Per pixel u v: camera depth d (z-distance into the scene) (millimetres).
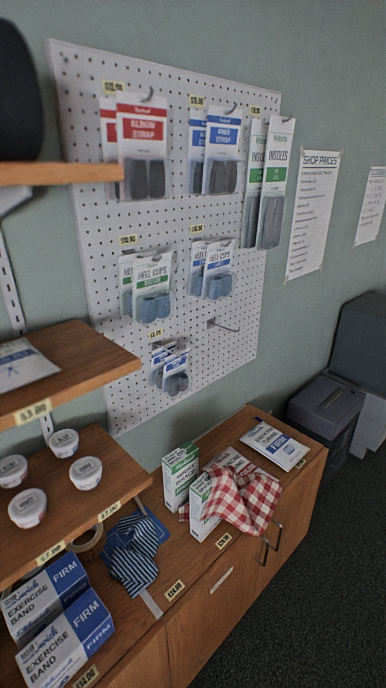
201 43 729
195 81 729
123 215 721
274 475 1103
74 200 640
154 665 781
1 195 463
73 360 571
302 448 1185
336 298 1745
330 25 996
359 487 1776
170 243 836
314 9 928
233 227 977
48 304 695
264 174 864
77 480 655
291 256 1288
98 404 880
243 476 1063
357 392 1705
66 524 621
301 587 1353
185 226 851
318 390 1725
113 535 925
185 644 877
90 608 705
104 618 688
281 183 927
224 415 1357
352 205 1506
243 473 1075
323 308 1674
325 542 1516
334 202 1382
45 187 615
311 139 1125
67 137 593
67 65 555
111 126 609
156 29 653
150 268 713
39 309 685
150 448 1097
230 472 921
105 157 626
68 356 584
